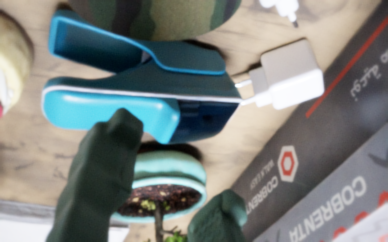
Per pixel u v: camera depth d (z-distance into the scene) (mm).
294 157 353
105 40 267
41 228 459
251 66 314
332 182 291
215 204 179
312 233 304
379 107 261
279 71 284
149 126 245
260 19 277
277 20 280
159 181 350
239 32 285
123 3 142
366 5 277
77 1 154
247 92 339
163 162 360
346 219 270
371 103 269
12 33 242
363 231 272
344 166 281
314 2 270
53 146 367
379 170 248
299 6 271
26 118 331
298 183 340
